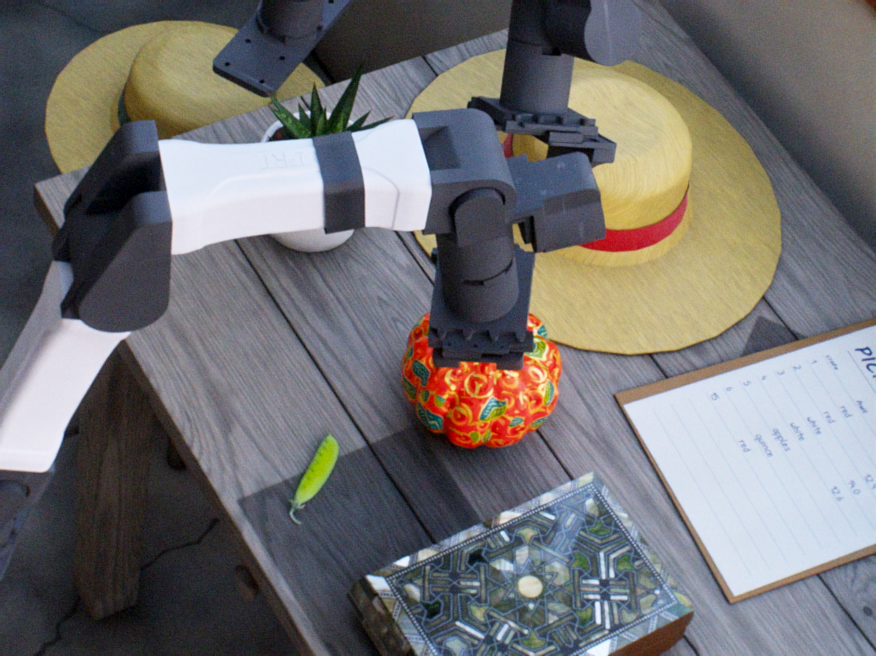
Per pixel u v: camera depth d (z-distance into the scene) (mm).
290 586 1671
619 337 1907
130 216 1336
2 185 2832
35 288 2725
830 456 1862
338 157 1390
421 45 2815
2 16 3048
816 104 2112
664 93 2135
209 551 2509
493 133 1442
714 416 1868
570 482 1715
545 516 1684
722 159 2085
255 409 1782
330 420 1790
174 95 2266
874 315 1993
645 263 1964
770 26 2139
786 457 1852
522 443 1812
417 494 1755
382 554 1709
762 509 1808
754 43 2172
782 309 1976
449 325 1542
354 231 1939
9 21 3043
